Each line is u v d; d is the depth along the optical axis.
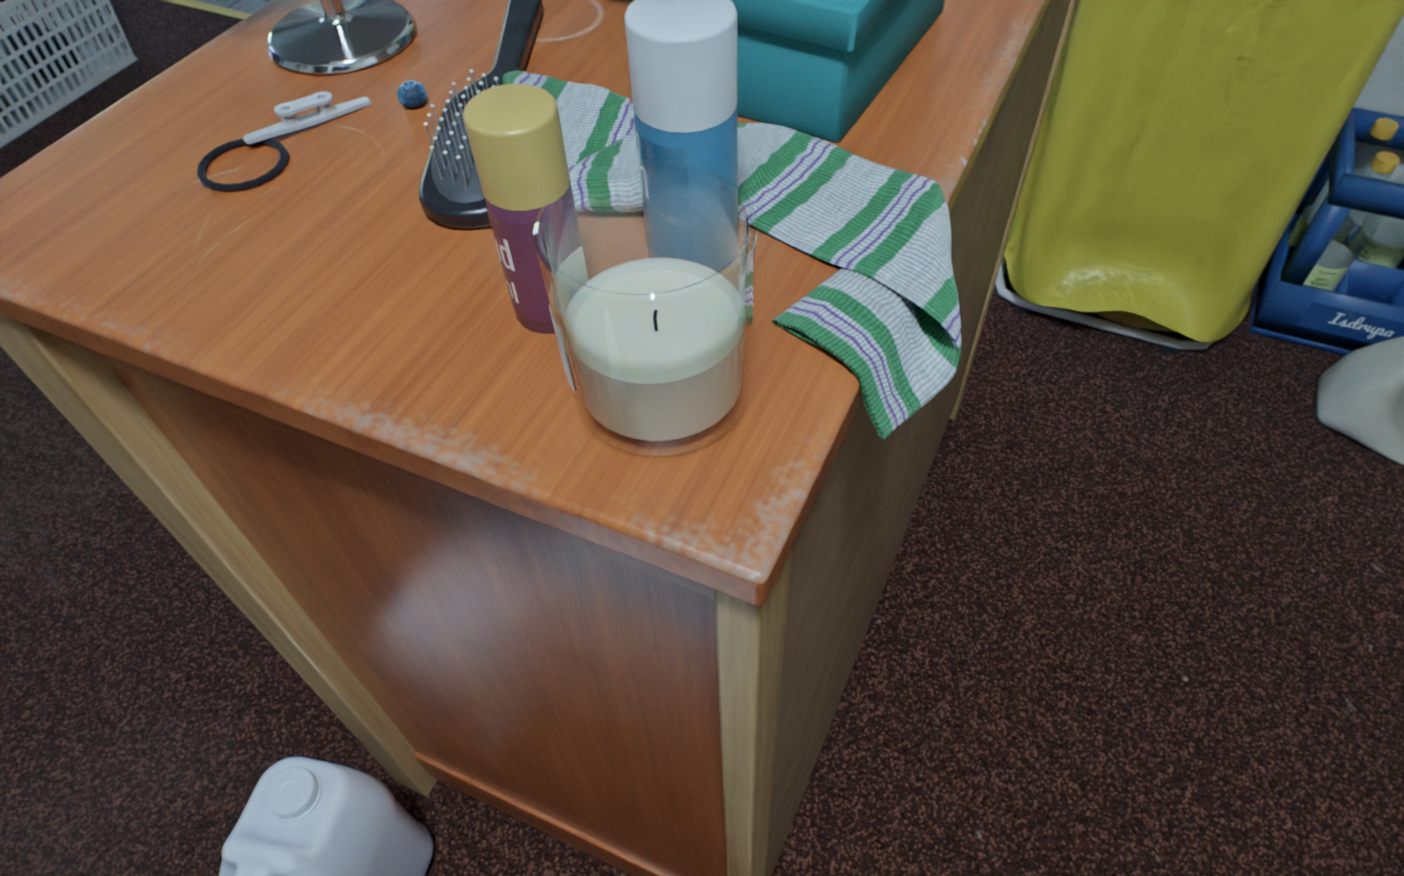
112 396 0.522
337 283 0.422
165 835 1.041
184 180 0.475
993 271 1.157
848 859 1.007
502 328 0.400
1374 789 1.039
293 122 0.492
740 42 0.464
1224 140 1.224
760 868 0.737
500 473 0.351
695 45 0.330
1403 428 1.341
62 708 1.140
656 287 0.360
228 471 0.562
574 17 0.572
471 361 0.388
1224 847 1.005
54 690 1.155
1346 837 1.008
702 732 0.550
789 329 0.392
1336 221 1.305
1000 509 1.289
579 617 0.495
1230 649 1.149
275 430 0.480
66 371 0.492
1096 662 1.143
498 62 0.517
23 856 1.031
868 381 0.377
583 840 0.942
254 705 1.136
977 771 1.063
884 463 0.656
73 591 1.244
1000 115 0.626
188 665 1.172
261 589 0.688
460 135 0.466
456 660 0.661
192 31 2.206
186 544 0.651
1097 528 1.266
